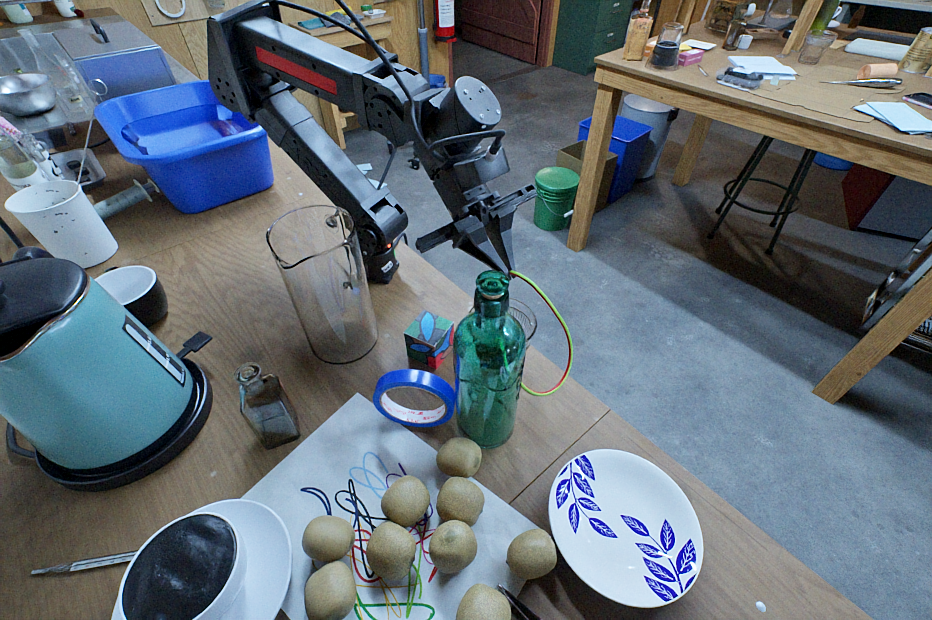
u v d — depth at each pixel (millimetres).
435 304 712
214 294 731
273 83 627
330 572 411
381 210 666
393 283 748
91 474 499
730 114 1410
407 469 518
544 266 2171
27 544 468
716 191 2647
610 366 1738
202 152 806
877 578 1232
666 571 428
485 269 2158
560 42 4109
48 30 1836
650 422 1564
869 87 1395
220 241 834
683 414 1586
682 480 508
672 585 414
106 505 494
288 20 2656
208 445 542
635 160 2466
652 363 1747
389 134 522
